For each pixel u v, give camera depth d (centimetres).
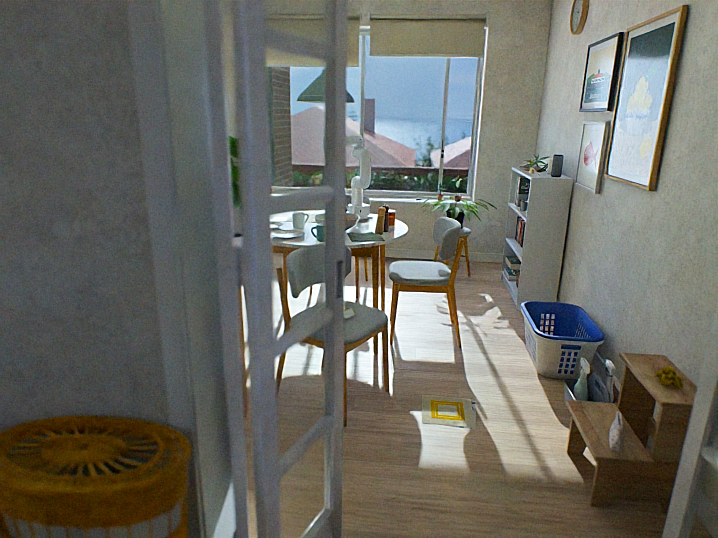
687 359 208.6
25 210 127.9
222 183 105.9
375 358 314.3
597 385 269.5
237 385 119.7
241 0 95.0
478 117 503.6
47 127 121.1
